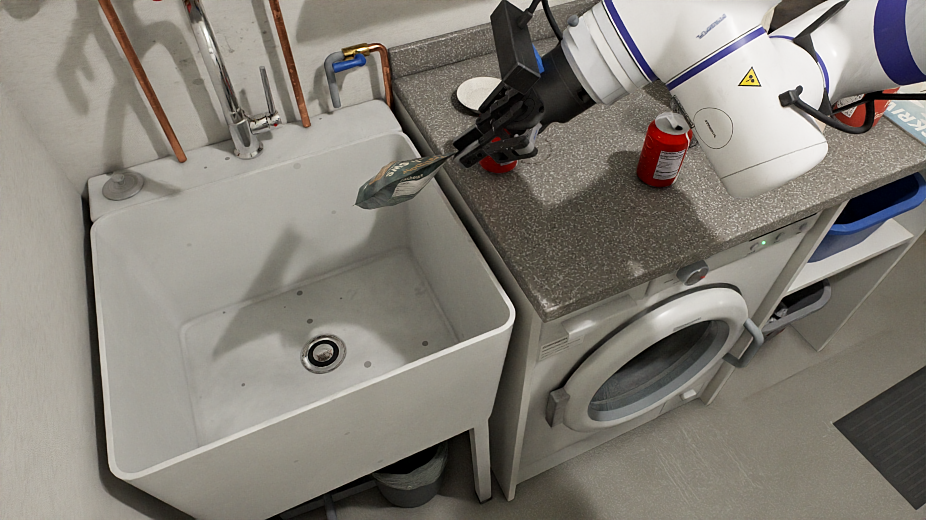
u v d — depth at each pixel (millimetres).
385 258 1339
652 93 1132
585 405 1184
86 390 815
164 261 1113
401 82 1166
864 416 1663
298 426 804
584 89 644
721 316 1150
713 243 896
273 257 1217
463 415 1040
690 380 1381
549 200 957
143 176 1065
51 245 874
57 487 653
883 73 577
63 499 656
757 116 557
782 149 558
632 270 865
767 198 953
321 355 1181
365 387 801
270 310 1254
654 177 949
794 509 1514
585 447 1569
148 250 1083
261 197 1108
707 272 1018
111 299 936
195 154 1100
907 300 1912
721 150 588
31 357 699
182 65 1000
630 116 1090
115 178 1024
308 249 1242
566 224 924
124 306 978
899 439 1619
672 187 972
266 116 1063
